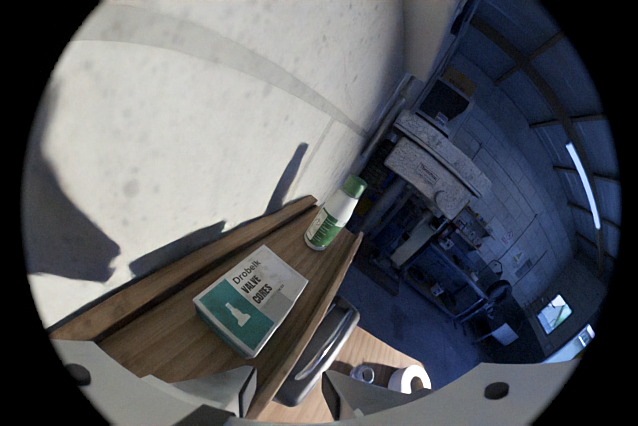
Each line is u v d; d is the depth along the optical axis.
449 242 2.045
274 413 0.174
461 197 0.521
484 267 2.045
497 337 1.467
